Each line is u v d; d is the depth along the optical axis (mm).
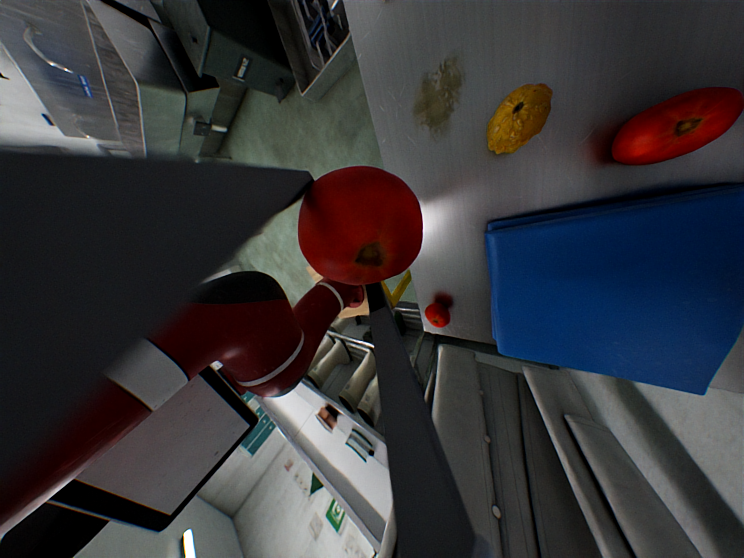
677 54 163
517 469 392
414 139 311
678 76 168
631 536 274
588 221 205
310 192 62
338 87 1108
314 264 71
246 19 925
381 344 72
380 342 73
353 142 1219
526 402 508
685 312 196
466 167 288
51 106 1103
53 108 1117
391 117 315
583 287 234
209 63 933
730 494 274
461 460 414
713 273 174
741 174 172
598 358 263
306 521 3341
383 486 833
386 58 281
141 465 238
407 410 53
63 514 195
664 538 268
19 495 106
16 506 106
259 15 988
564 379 486
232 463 3748
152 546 2044
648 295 205
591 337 253
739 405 256
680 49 162
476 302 387
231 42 874
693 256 177
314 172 1539
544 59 203
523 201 269
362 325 2055
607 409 557
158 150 1301
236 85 1464
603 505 308
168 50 921
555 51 197
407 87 283
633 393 448
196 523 2818
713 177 180
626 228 192
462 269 371
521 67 214
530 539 312
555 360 298
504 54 217
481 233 320
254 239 2936
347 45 865
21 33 789
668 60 167
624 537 280
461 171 294
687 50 160
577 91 201
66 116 1188
